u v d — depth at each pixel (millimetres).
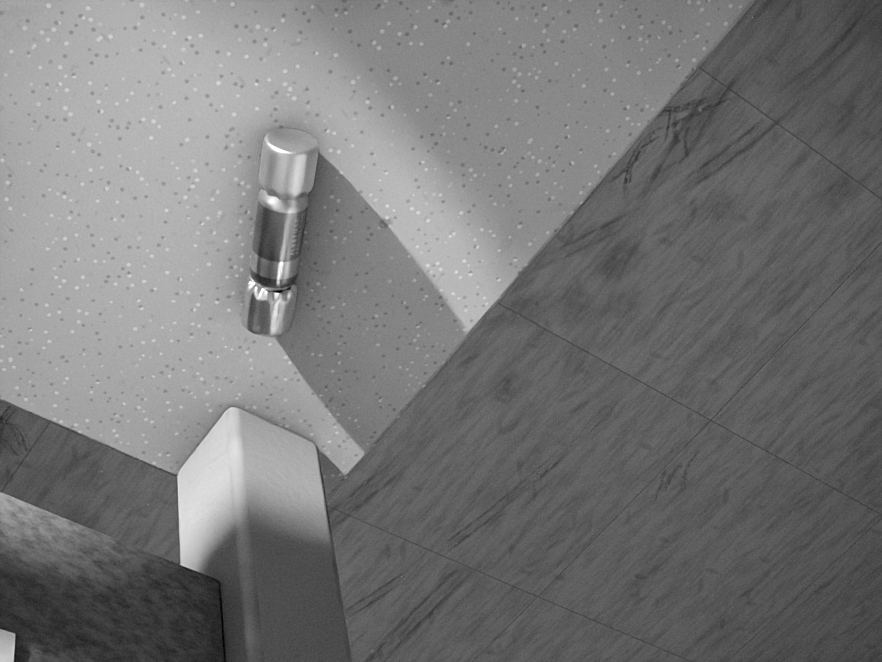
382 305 380
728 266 1459
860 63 1346
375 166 355
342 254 369
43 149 338
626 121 360
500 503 1597
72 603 306
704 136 1365
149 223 354
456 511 1593
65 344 370
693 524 1668
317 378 390
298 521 366
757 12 1297
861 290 1507
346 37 334
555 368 1499
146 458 396
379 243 369
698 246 1439
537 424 1539
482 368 1483
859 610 1813
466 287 381
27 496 1482
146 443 393
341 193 358
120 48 326
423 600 1666
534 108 353
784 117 1367
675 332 1498
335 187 357
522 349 1477
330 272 371
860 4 1309
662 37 348
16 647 286
